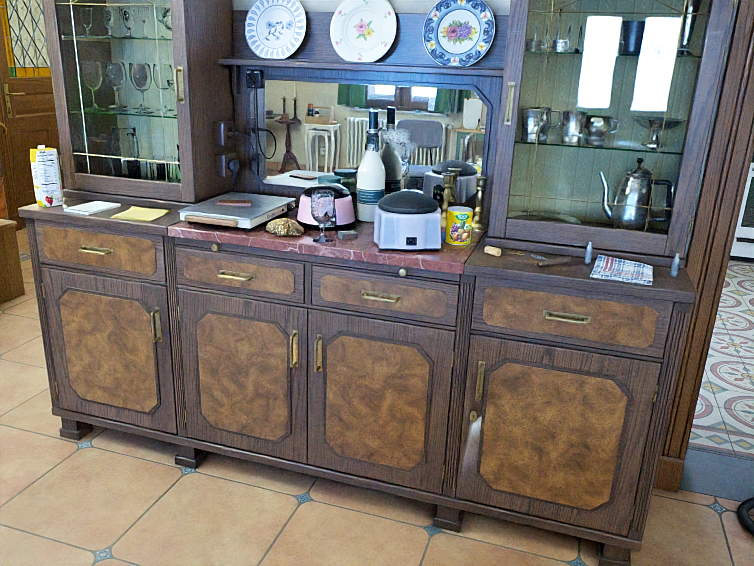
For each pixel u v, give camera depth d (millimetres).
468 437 1968
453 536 2076
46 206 2232
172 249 2092
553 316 1769
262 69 2311
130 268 2164
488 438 1943
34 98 5297
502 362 1856
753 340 3670
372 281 1906
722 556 2035
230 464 2396
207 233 2012
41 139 5417
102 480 2282
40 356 3169
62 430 2511
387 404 2015
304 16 2192
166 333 2204
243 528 2077
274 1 2223
